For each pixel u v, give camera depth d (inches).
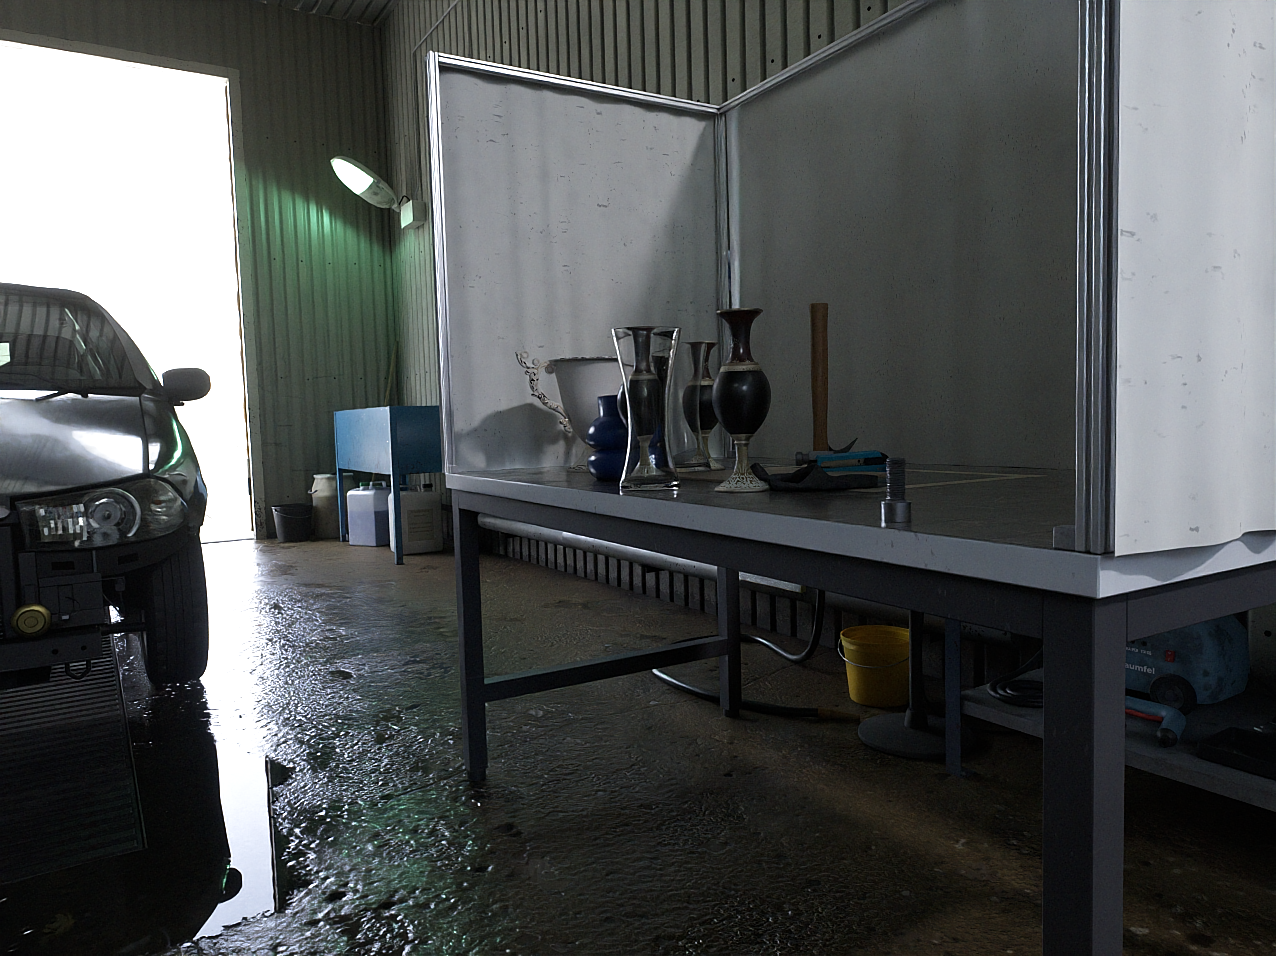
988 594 29.96
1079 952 27.80
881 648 95.58
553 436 85.75
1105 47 25.03
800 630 127.40
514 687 81.94
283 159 259.92
